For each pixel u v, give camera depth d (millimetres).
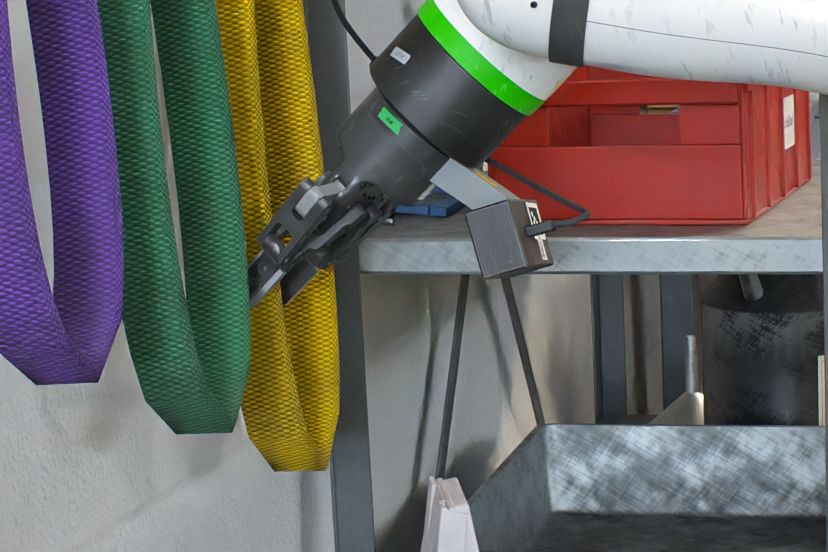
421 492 2038
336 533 1695
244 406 1421
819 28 1127
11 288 1069
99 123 1147
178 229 1486
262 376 1407
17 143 1047
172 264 1219
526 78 1298
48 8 1143
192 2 1295
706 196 1618
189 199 1324
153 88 1206
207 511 1534
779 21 1130
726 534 2066
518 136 1667
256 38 1370
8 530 1243
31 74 1273
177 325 1230
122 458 1396
